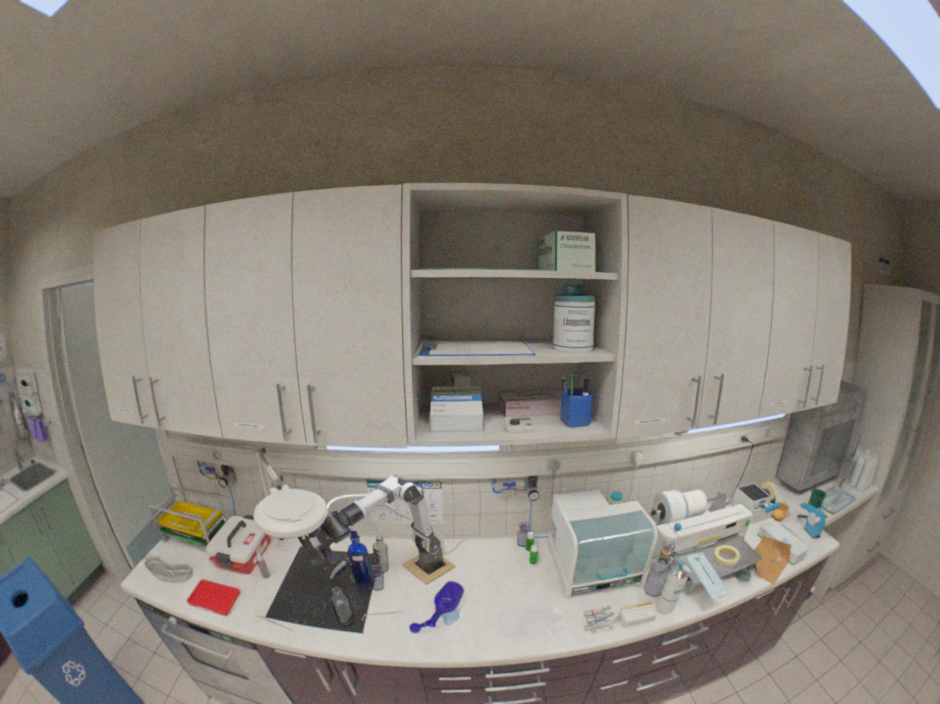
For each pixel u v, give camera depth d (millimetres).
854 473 1280
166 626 771
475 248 1233
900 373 1122
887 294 1222
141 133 1055
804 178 1303
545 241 1097
